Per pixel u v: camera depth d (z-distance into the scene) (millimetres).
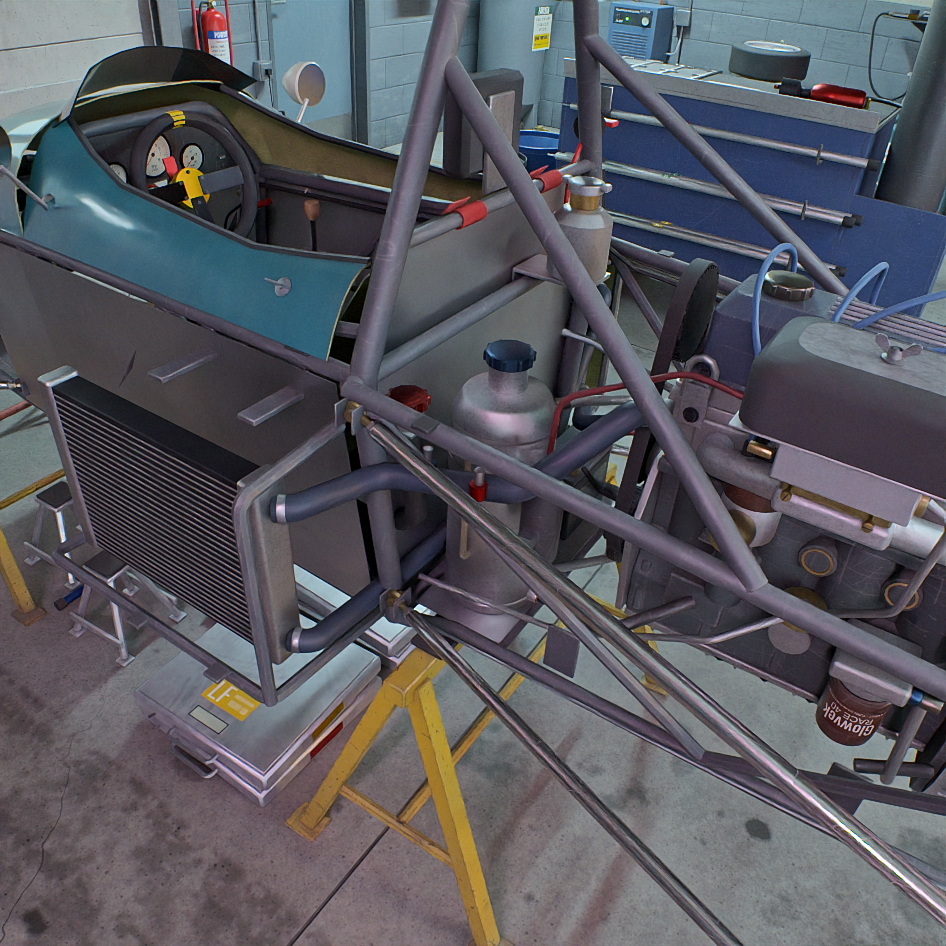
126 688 1801
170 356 1183
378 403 904
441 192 1492
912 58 4996
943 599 894
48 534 2208
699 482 753
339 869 1492
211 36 4075
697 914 844
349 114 5529
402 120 5833
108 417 1042
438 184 1477
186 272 1074
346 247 1675
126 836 1515
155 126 1323
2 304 1502
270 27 4532
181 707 1637
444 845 1544
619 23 5583
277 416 1092
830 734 963
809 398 703
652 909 1459
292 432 1092
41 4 3281
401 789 1638
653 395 768
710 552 1054
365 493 1008
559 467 940
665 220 3314
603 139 3293
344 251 1682
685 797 1655
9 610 1969
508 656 1164
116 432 1048
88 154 1217
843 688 928
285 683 1095
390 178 1531
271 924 1400
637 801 1643
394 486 1012
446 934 1405
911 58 4999
